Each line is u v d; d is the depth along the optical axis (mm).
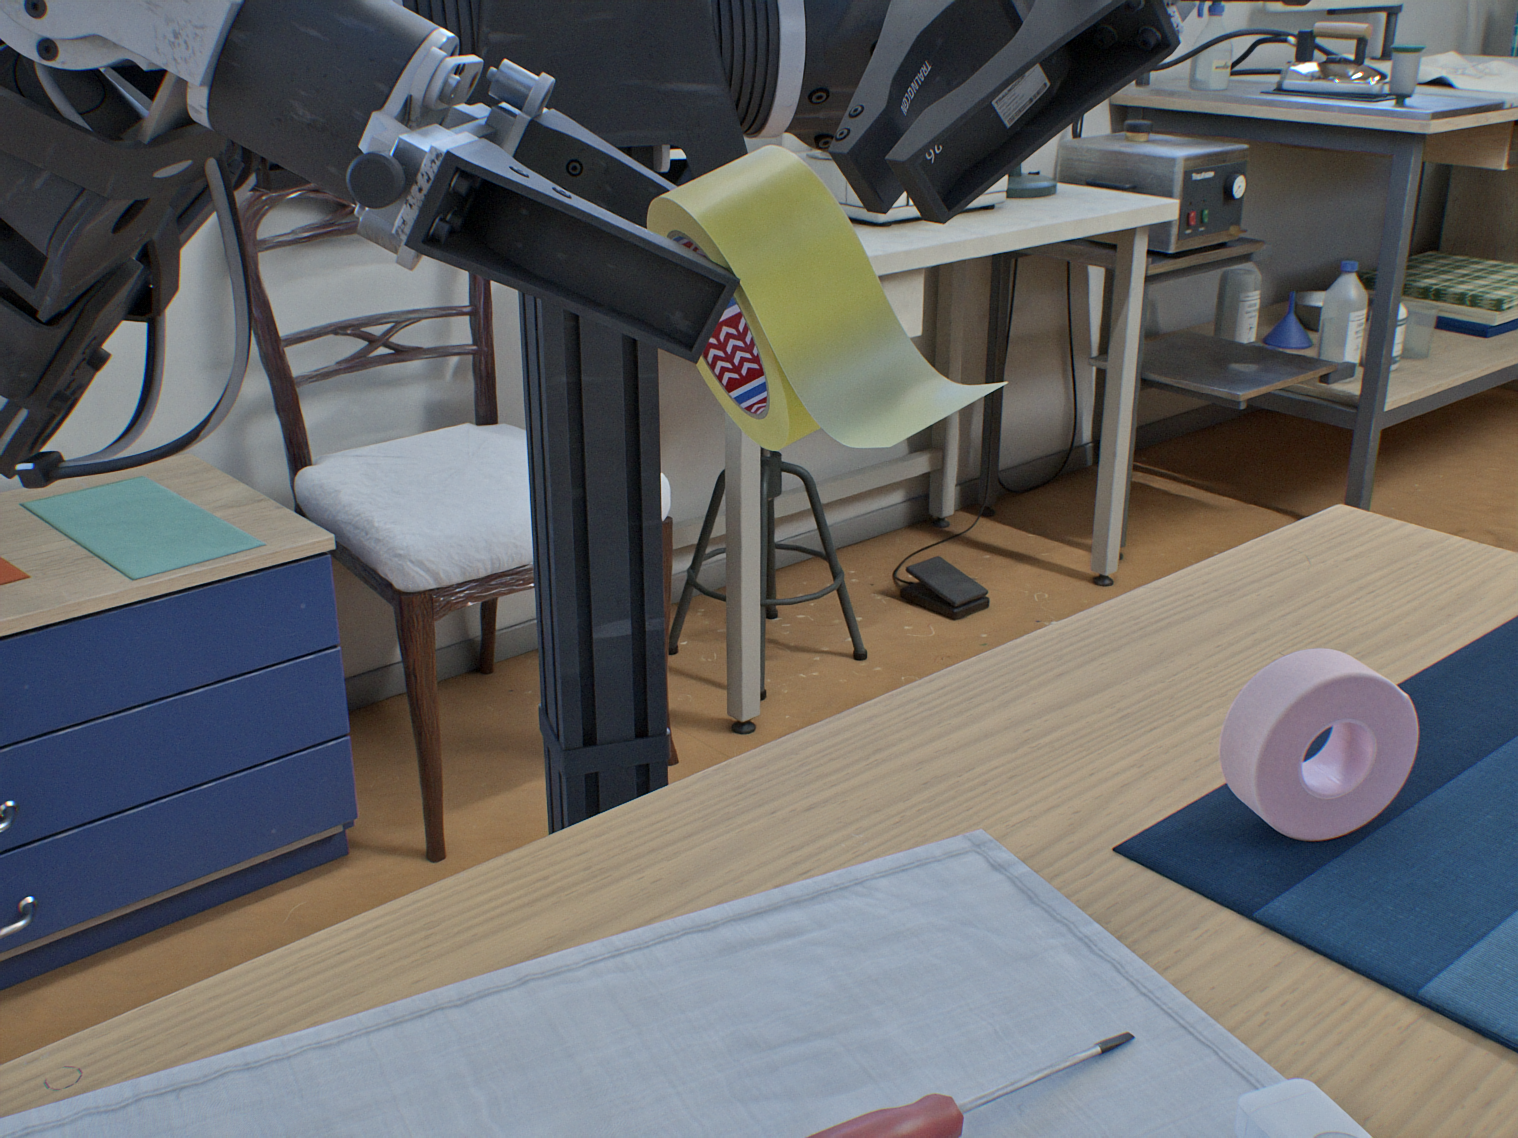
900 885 570
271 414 2427
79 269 507
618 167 505
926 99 493
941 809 621
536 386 830
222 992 515
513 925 549
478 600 2156
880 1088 470
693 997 510
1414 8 4281
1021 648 759
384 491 2228
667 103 752
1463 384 3517
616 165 505
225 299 2328
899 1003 507
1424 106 3089
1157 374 3134
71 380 581
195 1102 465
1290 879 572
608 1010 504
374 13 433
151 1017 503
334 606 2064
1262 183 4035
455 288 2577
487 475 2272
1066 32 444
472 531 2115
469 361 2633
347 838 2290
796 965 526
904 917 551
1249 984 517
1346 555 871
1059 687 720
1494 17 4583
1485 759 652
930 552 3334
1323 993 513
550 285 414
